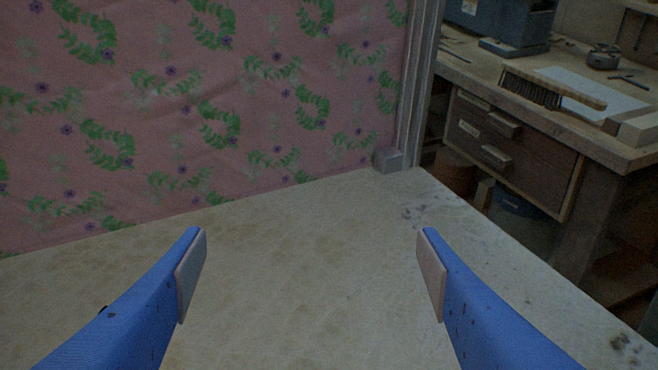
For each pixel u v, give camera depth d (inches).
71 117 27.35
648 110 54.60
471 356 3.72
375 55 34.80
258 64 31.01
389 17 33.89
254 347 25.11
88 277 28.39
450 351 25.53
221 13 28.51
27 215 28.72
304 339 25.66
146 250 30.41
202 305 27.14
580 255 58.23
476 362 3.60
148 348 3.64
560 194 57.57
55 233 29.99
